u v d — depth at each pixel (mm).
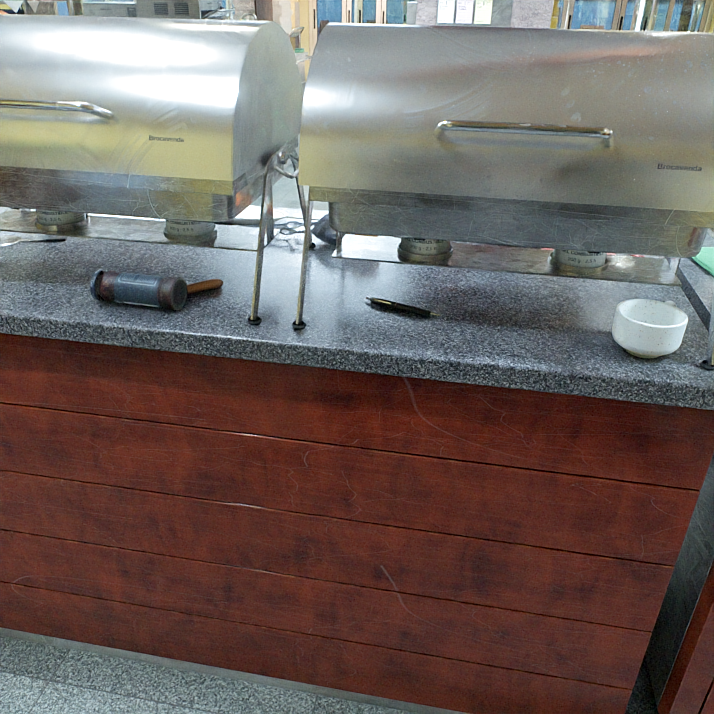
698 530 1238
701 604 1188
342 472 1162
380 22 8188
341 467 1157
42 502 1342
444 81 896
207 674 1521
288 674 1459
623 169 857
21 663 1538
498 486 1114
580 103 863
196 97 942
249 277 1251
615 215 901
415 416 1078
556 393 1011
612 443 1035
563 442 1050
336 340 1032
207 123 939
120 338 1077
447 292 1204
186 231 1190
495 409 1045
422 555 1219
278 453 1168
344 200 961
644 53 883
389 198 947
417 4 3261
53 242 1404
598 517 1106
